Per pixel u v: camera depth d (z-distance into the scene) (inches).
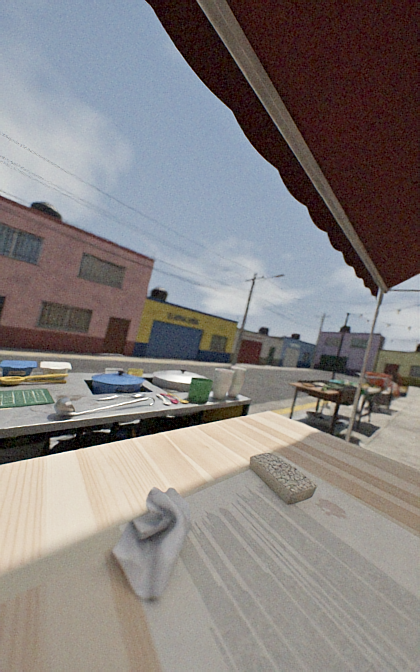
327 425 89.15
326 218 39.01
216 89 19.96
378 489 17.07
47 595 7.52
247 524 11.80
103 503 11.89
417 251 58.87
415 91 26.35
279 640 7.17
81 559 8.84
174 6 16.46
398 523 13.53
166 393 35.61
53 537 9.60
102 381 32.17
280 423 30.34
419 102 27.48
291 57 21.72
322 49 21.65
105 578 8.29
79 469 14.47
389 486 17.74
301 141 28.11
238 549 10.24
